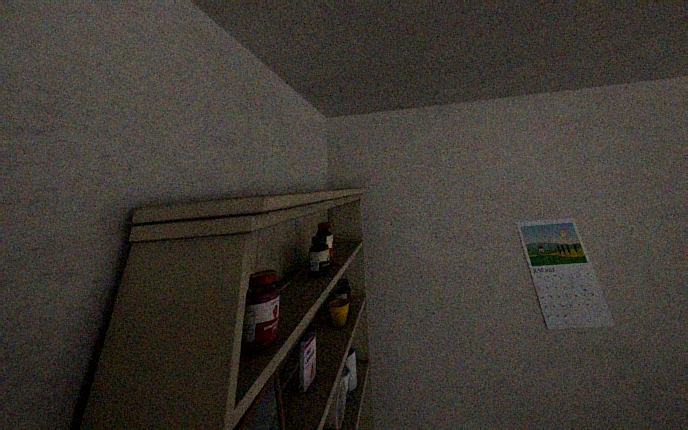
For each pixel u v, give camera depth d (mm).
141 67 504
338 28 825
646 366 1123
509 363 1178
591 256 1308
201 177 617
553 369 1153
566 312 1225
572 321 1209
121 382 348
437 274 1352
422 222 1464
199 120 635
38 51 358
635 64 1358
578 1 802
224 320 364
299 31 821
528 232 1379
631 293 1230
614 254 1300
